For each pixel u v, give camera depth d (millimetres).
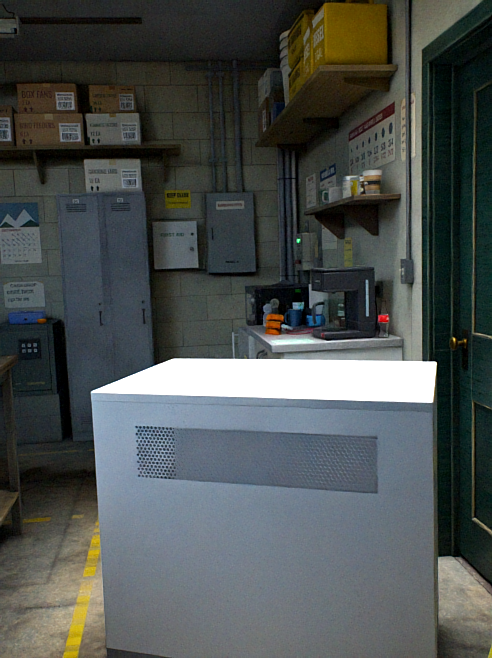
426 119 2648
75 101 4720
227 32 4460
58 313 5170
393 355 3081
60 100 4704
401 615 1747
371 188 3031
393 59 3027
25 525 3352
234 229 5163
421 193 2731
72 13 4033
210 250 5158
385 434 1701
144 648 1996
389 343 3061
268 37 4592
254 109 5181
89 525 3317
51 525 3338
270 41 4679
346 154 3830
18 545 3119
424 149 2681
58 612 2510
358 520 1750
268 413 1789
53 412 4863
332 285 3043
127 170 4750
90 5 3918
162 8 3999
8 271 5090
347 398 1726
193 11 4064
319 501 1776
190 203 5198
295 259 5205
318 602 1812
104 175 4731
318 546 1792
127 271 4782
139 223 4755
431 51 2574
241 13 4125
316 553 1796
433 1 2583
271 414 1786
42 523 3368
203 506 1880
